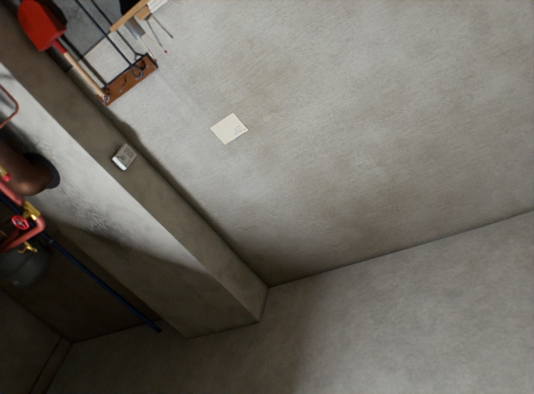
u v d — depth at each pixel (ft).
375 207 6.858
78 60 6.237
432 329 5.925
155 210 6.974
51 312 11.517
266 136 6.415
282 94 5.918
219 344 8.469
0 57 5.564
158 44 5.822
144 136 6.904
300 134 6.270
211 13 5.399
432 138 5.877
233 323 8.411
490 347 5.226
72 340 12.359
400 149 6.090
